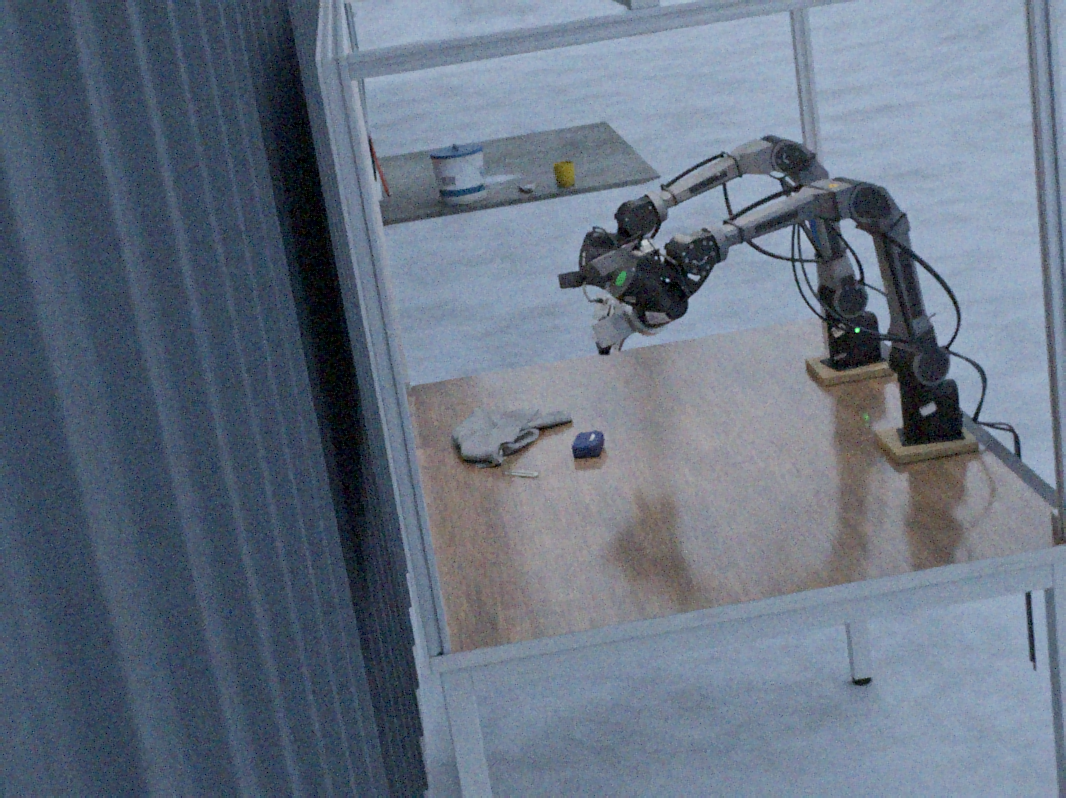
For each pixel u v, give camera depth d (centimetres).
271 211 206.7
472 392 347.4
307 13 424.8
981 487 264.5
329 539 218.3
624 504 278.8
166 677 95.0
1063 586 244.0
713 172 307.5
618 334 261.9
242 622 122.5
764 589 241.4
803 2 217.3
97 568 73.0
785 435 298.3
